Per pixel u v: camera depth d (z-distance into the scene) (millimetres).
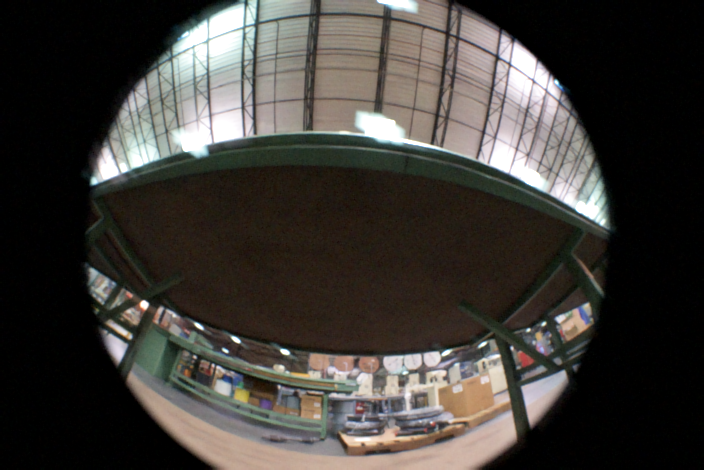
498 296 520
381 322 601
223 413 1356
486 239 351
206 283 522
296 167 276
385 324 613
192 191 295
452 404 1628
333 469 559
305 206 323
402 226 342
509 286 481
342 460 721
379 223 341
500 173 248
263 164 249
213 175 277
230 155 235
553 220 291
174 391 1184
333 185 296
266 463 490
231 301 581
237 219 343
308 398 1757
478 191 280
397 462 630
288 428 1656
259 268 440
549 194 248
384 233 355
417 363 4790
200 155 244
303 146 235
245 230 362
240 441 701
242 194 306
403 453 791
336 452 908
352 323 610
